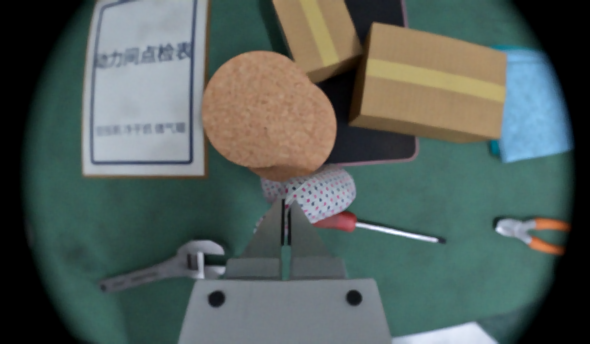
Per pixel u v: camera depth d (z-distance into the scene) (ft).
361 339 0.255
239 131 0.705
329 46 0.900
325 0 0.890
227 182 1.132
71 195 1.182
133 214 1.167
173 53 1.093
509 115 0.981
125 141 1.132
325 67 0.917
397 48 0.795
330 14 0.893
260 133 0.700
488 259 1.093
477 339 1.588
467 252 1.096
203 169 1.121
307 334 0.259
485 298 1.105
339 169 0.835
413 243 1.107
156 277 1.143
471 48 0.780
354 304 0.283
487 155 1.064
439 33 1.040
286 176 0.782
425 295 1.119
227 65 0.698
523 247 1.080
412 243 1.107
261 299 0.290
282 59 0.683
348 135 1.081
